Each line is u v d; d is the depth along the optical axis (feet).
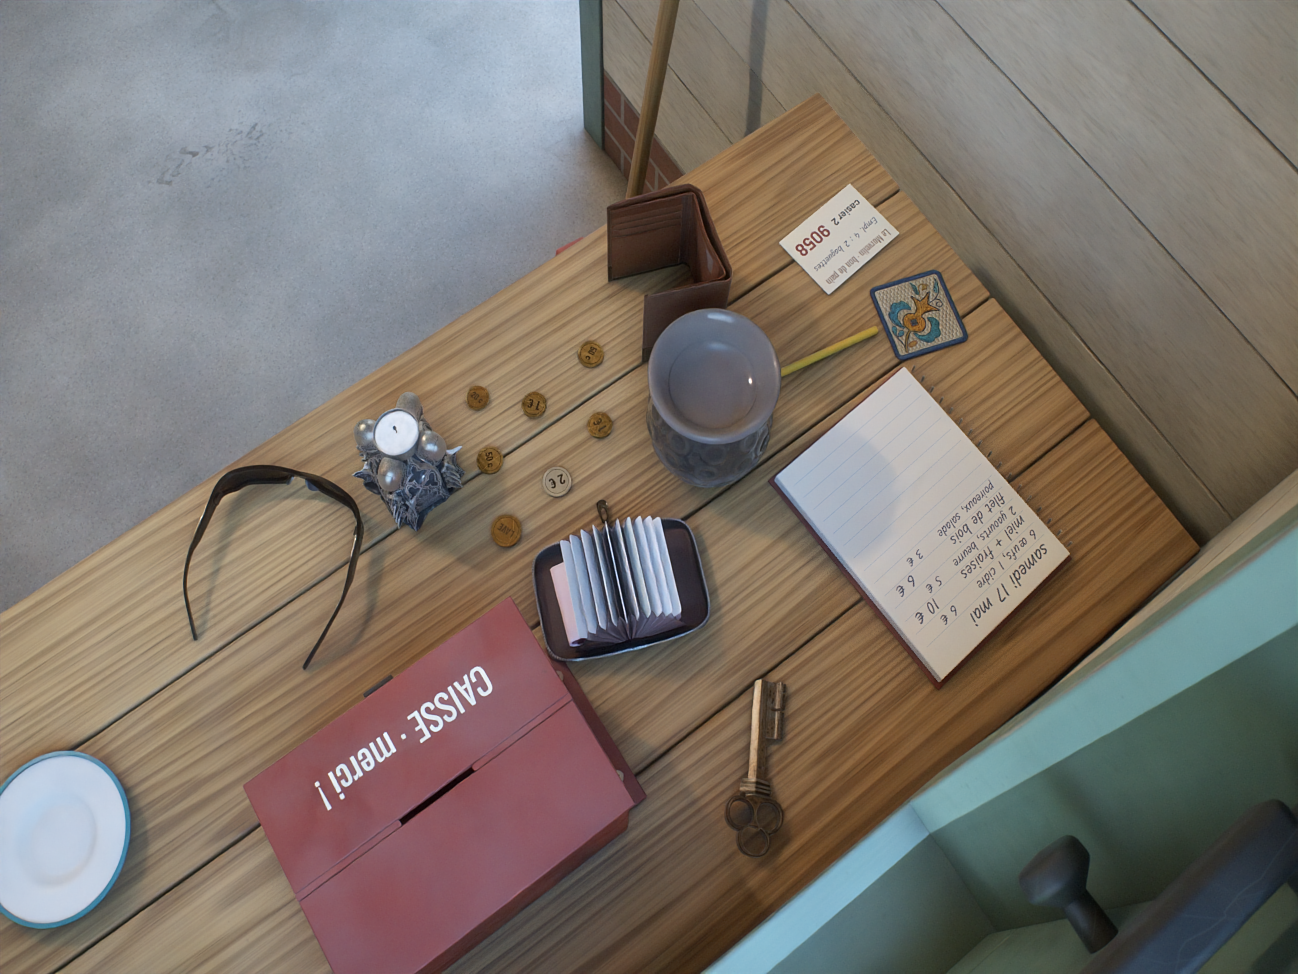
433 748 2.539
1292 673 0.951
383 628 3.065
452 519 3.184
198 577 3.114
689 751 2.950
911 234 3.555
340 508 3.194
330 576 3.120
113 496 6.369
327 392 6.625
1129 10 3.117
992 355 3.396
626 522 3.024
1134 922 0.881
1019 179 3.900
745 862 2.846
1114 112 3.359
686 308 3.161
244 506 3.194
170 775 2.911
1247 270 3.202
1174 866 1.297
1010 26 3.566
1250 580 0.943
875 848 2.035
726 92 5.467
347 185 7.176
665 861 2.846
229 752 2.936
